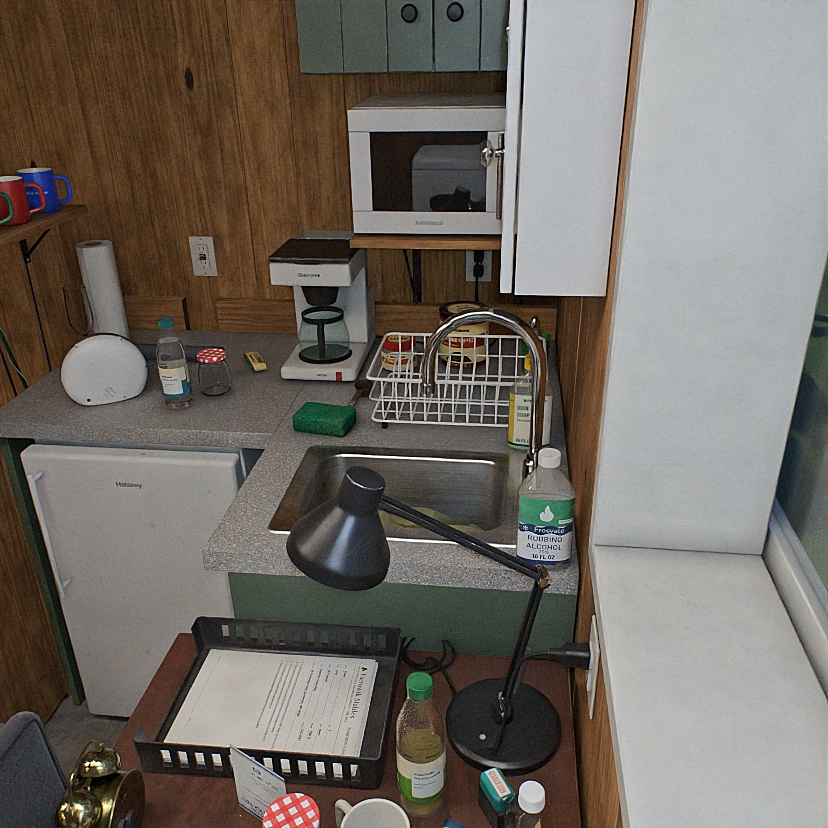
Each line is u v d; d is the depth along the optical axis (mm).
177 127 2071
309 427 1670
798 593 926
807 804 709
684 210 855
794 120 803
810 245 855
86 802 912
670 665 861
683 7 772
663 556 1037
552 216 1002
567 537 1212
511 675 1046
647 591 974
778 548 997
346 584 943
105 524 1821
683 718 796
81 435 1748
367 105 1666
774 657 870
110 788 948
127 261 2256
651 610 942
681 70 796
